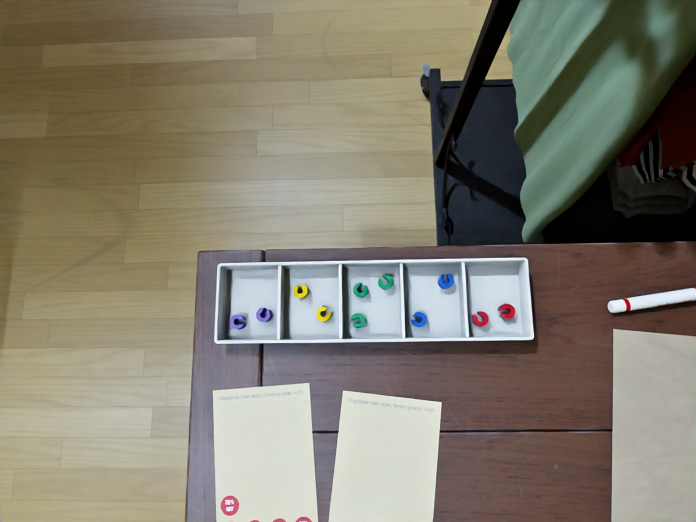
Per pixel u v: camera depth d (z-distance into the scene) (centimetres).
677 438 42.2
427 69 128.1
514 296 45.0
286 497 42.7
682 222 113.5
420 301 45.2
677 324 44.1
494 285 45.2
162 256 130.2
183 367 124.3
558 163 70.9
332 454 43.3
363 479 42.7
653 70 46.8
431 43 139.0
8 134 139.3
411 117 134.9
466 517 41.8
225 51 141.4
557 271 45.5
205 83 139.7
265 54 140.6
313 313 45.5
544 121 77.8
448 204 116.8
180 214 132.3
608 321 44.4
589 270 45.4
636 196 110.2
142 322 127.0
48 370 125.6
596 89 61.5
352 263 44.0
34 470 120.9
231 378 44.9
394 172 132.0
